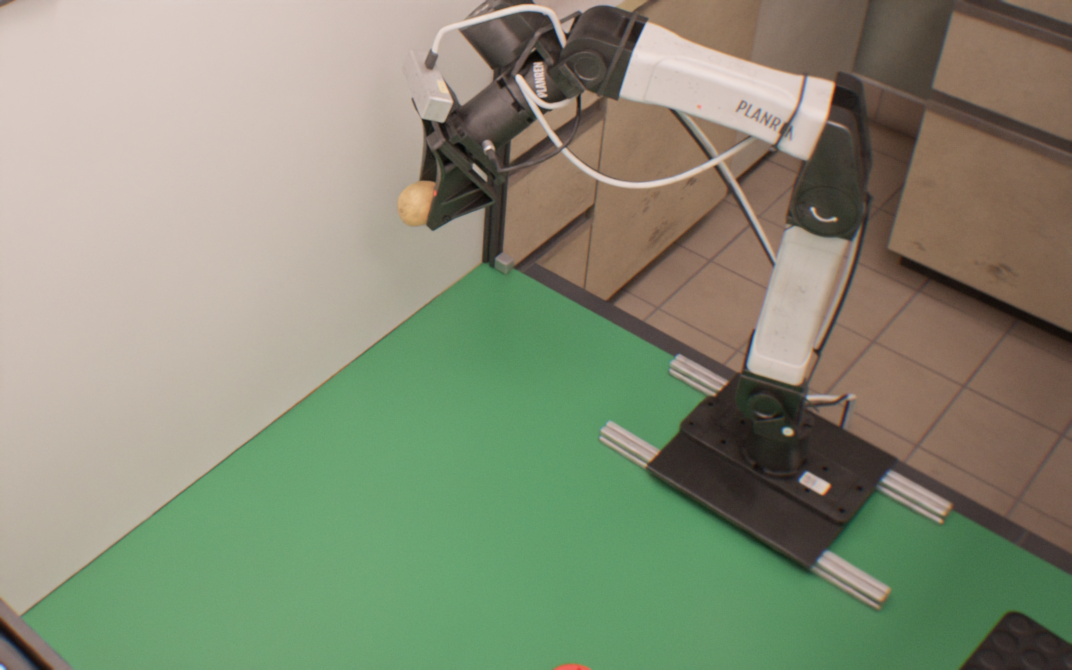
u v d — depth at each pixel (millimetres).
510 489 1544
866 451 1548
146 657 1378
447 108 1332
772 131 1288
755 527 1465
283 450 1594
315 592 1437
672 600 1424
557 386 1671
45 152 1191
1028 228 2685
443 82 1355
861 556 1465
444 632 1397
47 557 1414
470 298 1800
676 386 1668
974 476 2563
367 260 1644
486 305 1789
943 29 3257
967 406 2702
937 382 2756
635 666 1363
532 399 1654
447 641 1388
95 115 1218
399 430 1617
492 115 1375
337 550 1480
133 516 1497
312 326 1612
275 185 1452
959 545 1475
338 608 1421
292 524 1509
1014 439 2633
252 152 1402
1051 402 2708
